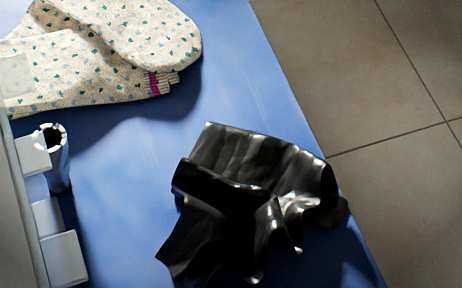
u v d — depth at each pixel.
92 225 0.807
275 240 0.776
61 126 0.779
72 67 0.866
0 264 0.469
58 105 0.851
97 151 0.849
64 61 0.870
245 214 0.792
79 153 0.848
